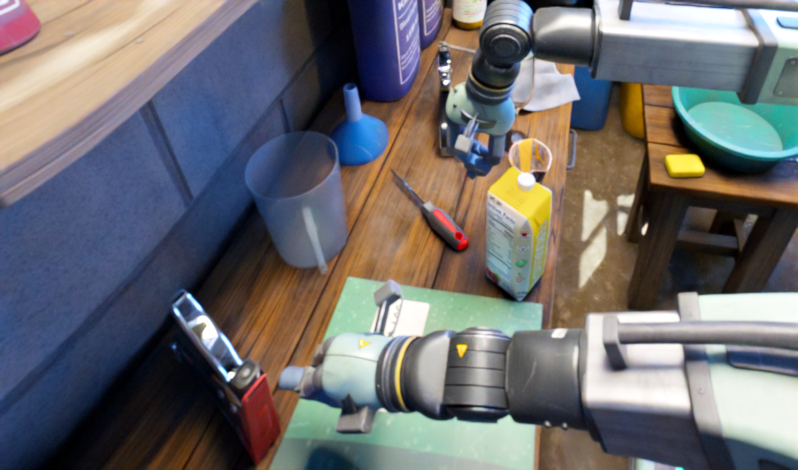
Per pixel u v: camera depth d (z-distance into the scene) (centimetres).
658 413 35.8
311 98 104.1
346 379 46.3
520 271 68.2
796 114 128.0
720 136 130.9
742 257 139.5
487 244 70.8
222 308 70.0
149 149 63.1
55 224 54.3
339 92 108.7
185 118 68.8
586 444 125.8
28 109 30.3
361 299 70.2
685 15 58.1
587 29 56.4
